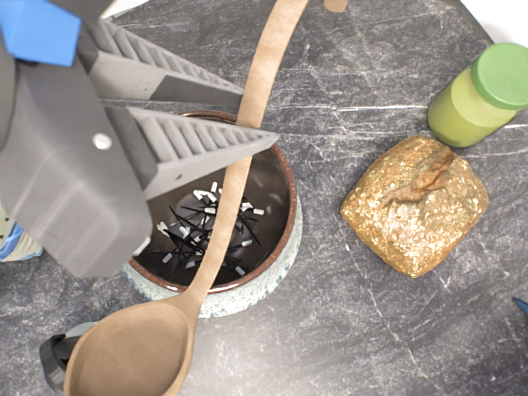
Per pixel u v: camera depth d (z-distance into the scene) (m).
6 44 0.143
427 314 0.581
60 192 0.143
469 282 0.592
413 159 0.555
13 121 0.147
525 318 0.580
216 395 0.554
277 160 0.443
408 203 0.532
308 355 0.567
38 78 0.152
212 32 0.688
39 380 0.557
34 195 0.148
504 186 0.626
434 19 0.696
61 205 0.145
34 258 0.597
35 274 0.591
